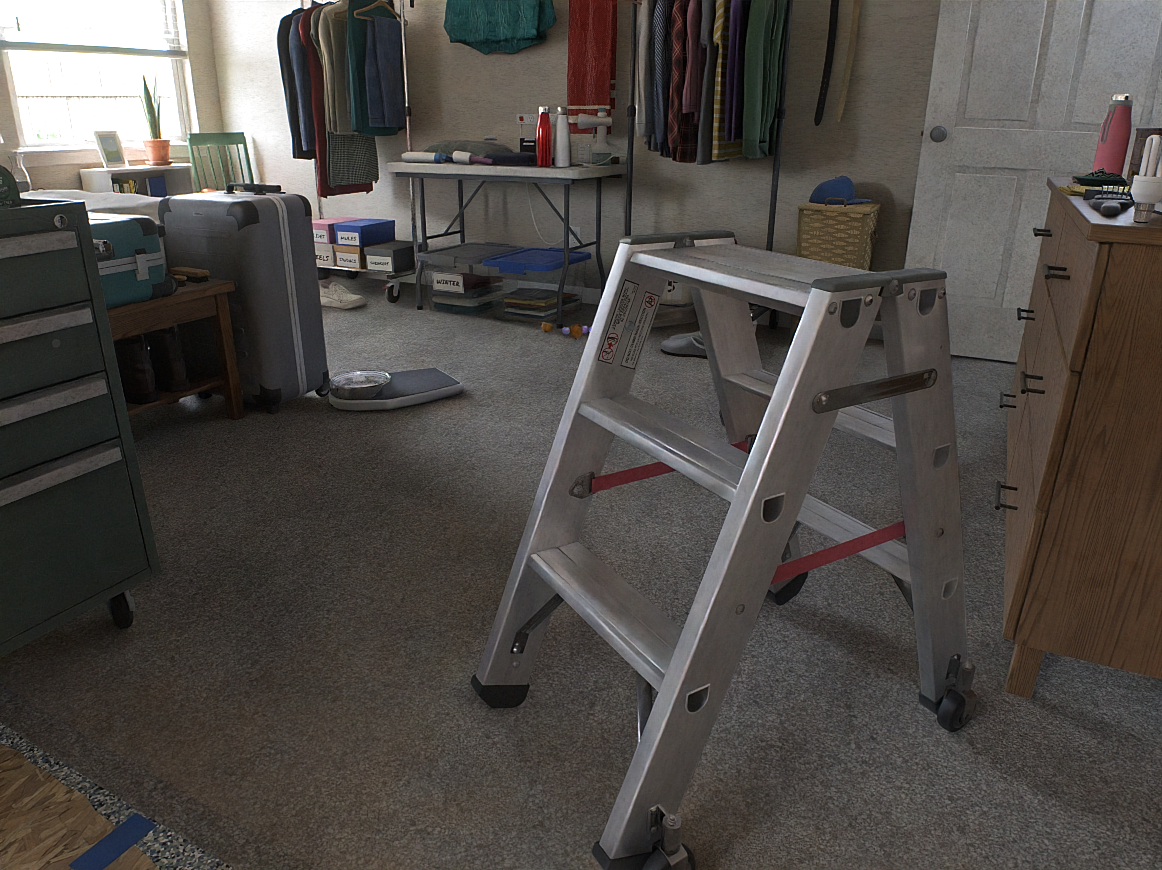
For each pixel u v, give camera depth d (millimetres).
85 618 1572
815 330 871
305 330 2697
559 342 3587
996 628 1575
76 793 1153
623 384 1251
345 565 1783
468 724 1316
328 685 1401
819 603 1659
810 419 911
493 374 3129
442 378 2931
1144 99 2839
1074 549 1252
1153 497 1174
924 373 989
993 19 2961
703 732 1002
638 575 1758
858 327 902
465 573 1759
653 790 988
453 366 3226
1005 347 3333
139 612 1596
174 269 2503
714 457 1024
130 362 2307
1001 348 3341
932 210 3279
